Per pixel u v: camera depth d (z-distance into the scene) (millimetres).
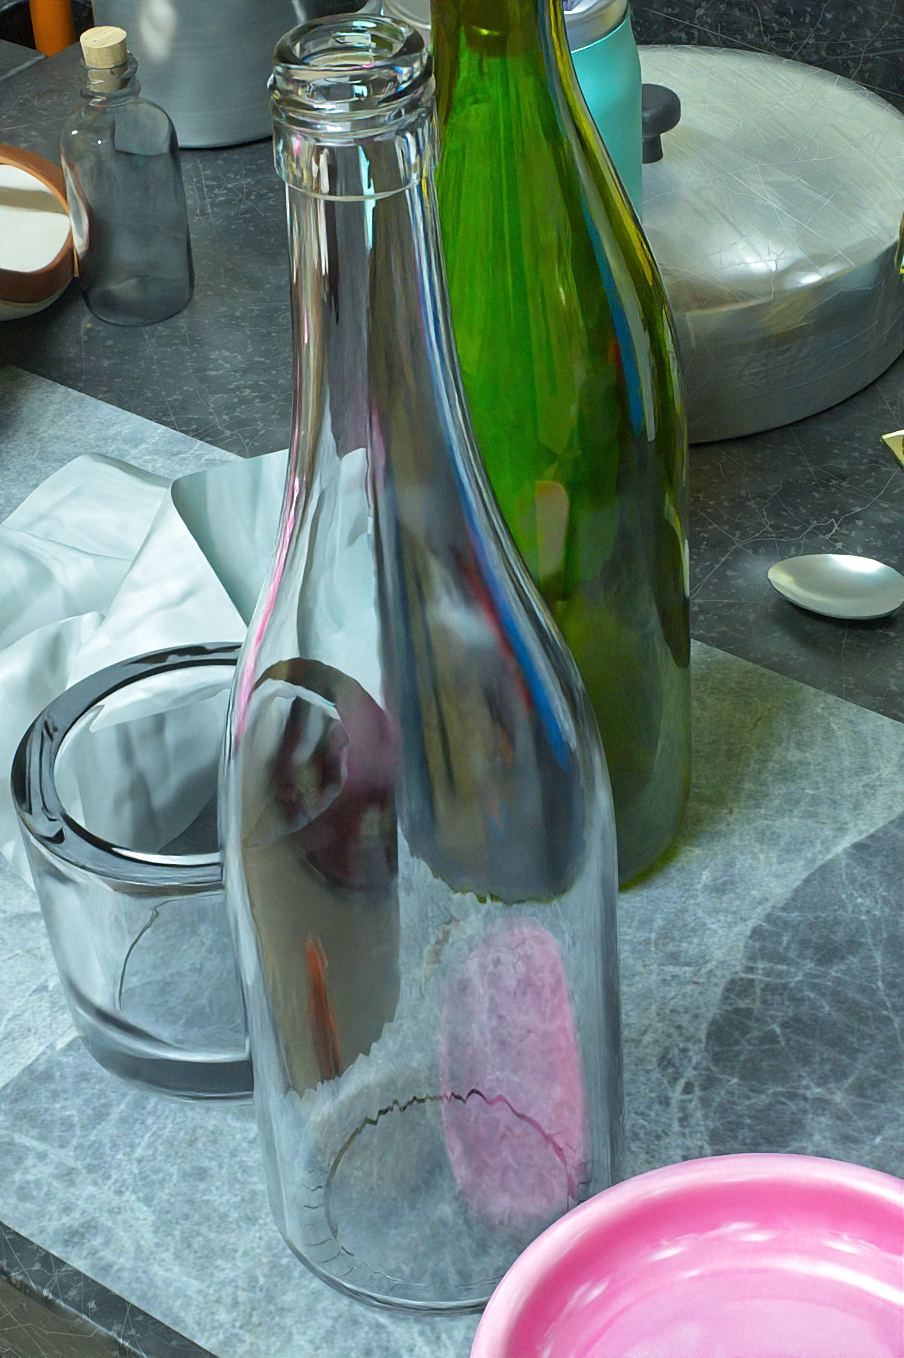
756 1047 698
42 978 732
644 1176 627
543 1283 609
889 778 774
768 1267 630
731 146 949
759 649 824
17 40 1218
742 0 1070
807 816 764
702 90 984
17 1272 656
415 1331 635
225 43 1061
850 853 751
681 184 930
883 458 898
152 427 936
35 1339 664
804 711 799
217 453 921
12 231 1017
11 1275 657
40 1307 652
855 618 823
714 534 870
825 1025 702
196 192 1064
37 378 964
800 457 901
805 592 841
